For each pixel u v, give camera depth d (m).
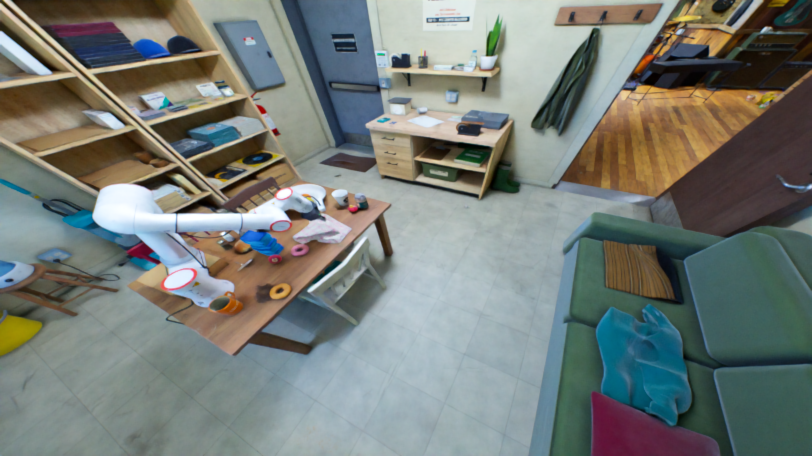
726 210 1.536
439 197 2.634
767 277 0.965
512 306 1.671
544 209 2.416
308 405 1.301
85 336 1.635
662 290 1.236
